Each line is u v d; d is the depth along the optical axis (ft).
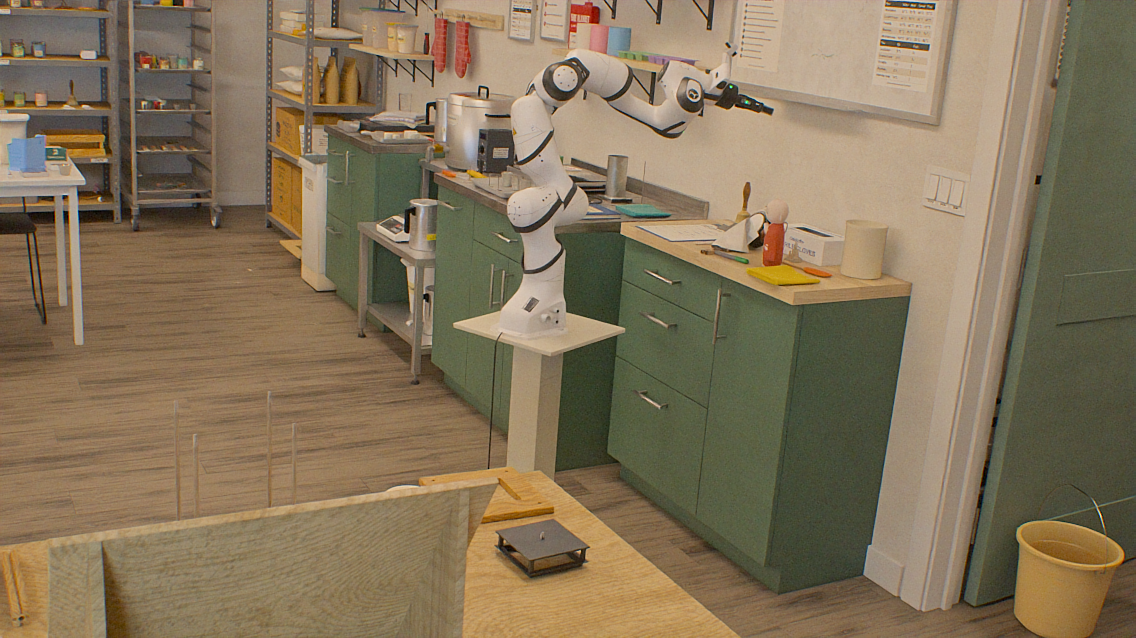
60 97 25.018
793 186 12.321
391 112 19.213
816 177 11.992
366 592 4.382
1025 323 10.393
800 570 11.257
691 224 12.906
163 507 12.051
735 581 11.407
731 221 13.253
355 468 13.371
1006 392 10.632
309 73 21.949
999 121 9.832
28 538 11.182
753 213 12.953
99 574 3.527
